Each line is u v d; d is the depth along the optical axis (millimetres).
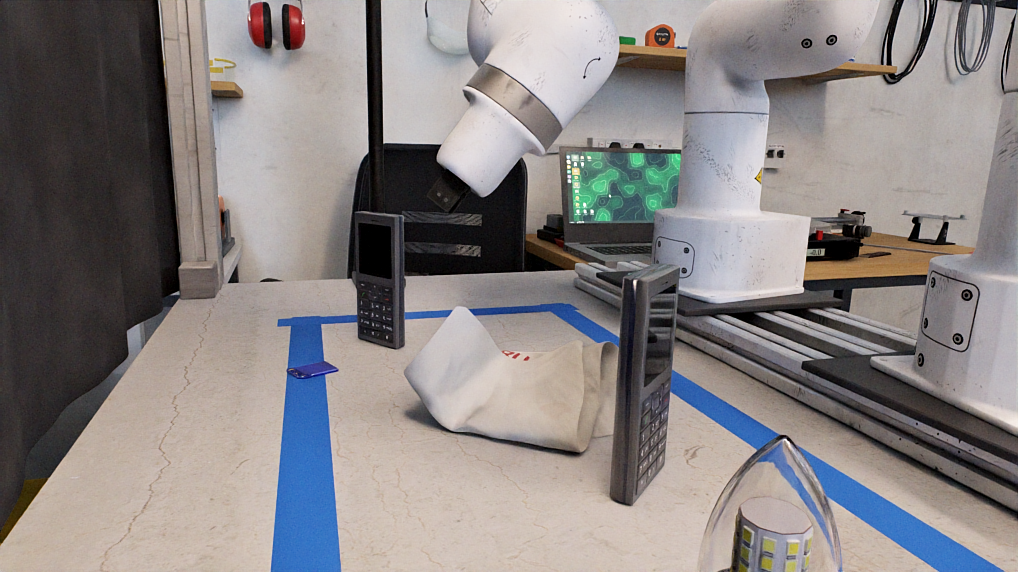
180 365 502
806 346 537
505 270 1545
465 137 451
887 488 343
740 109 600
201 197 728
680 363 536
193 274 705
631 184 1585
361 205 1597
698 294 607
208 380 473
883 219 2241
